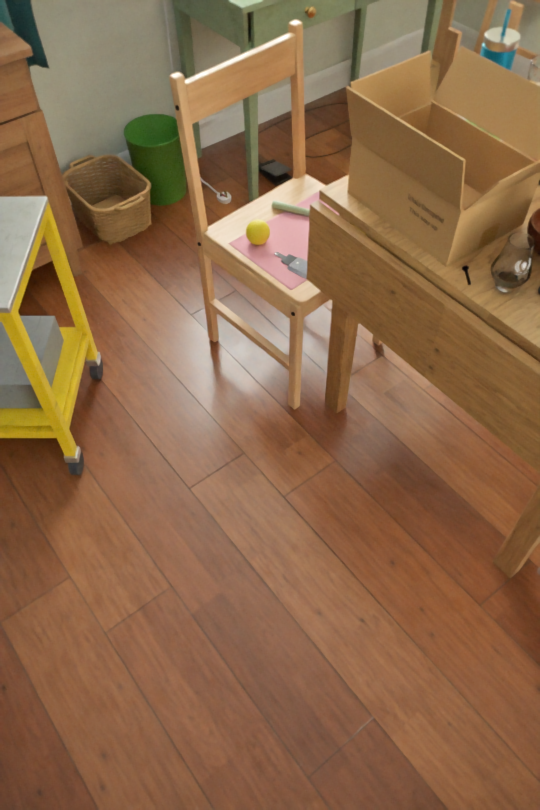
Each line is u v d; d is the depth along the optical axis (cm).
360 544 174.6
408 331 139.8
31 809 139.5
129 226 248.1
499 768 142.8
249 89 167.8
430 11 259.2
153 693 153.0
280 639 160.0
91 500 183.7
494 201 123.1
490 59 143.3
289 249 177.5
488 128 132.5
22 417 173.9
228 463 190.5
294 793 140.5
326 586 167.8
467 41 329.4
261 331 221.7
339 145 287.8
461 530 176.6
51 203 210.9
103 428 198.5
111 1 226.2
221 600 166.0
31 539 176.9
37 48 213.7
